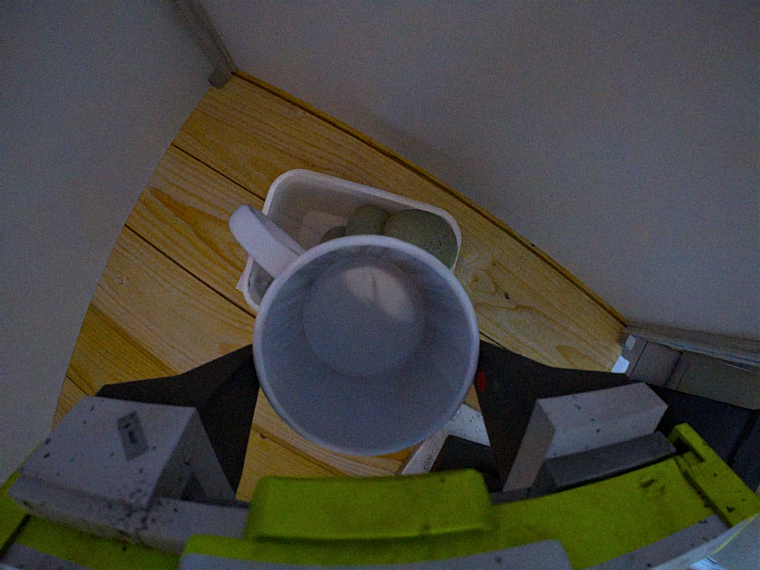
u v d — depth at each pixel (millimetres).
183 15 249
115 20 192
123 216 363
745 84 82
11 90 145
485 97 211
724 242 166
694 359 1193
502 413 94
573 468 64
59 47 162
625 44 108
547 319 419
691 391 1121
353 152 394
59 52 164
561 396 75
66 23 154
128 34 214
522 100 191
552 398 74
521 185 298
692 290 244
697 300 251
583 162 209
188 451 62
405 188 400
